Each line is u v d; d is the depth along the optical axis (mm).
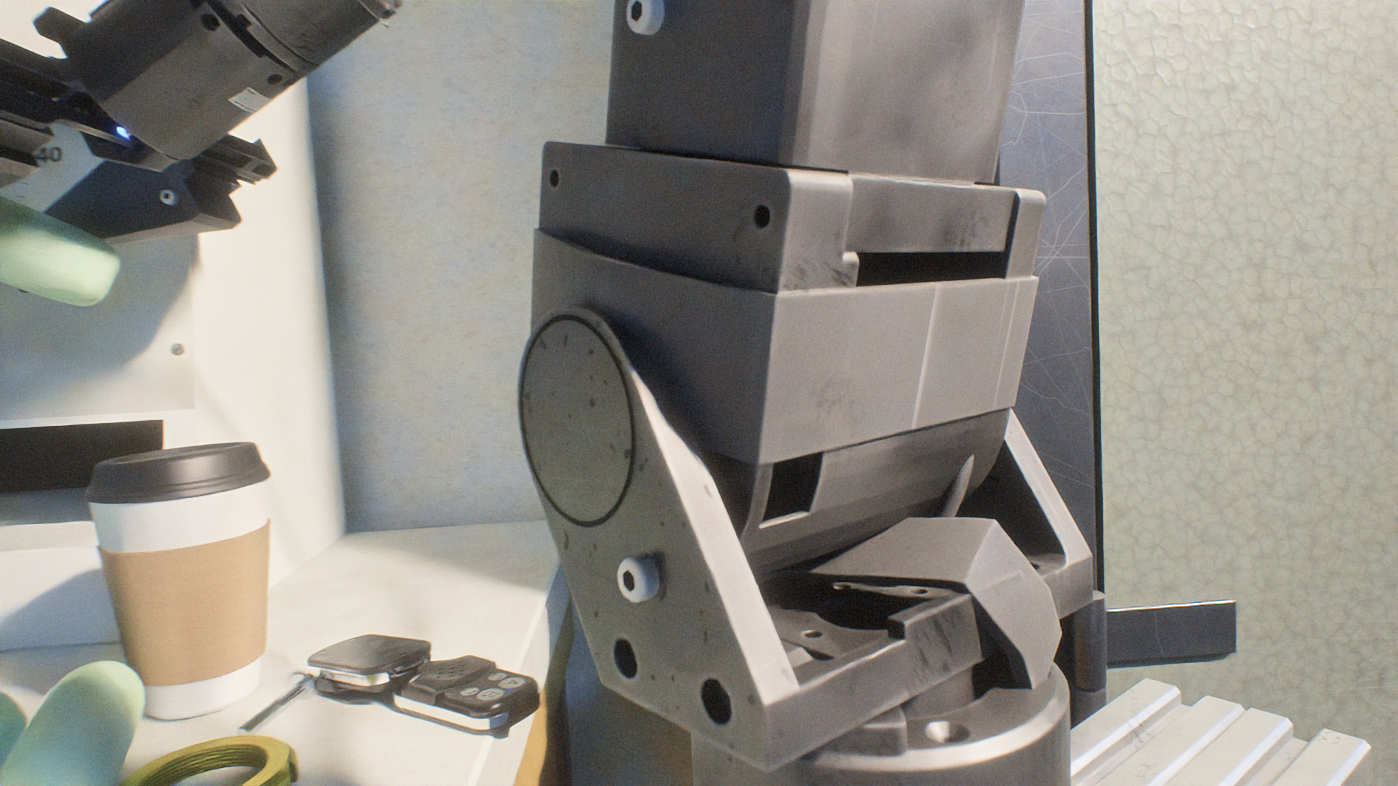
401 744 325
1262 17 305
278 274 568
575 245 136
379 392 693
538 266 151
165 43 311
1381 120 310
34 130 297
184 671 349
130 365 457
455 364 694
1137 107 305
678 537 114
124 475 337
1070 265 308
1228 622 318
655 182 126
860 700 115
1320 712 326
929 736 121
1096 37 303
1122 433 313
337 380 690
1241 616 321
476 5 675
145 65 313
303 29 320
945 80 127
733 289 112
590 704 720
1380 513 321
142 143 341
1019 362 150
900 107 123
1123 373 312
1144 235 309
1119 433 313
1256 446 317
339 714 353
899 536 147
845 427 124
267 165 427
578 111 685
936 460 143
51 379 455
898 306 124
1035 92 303
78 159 463
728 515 120
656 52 131
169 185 382
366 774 304
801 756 119
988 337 142
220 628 354
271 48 320
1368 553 322
